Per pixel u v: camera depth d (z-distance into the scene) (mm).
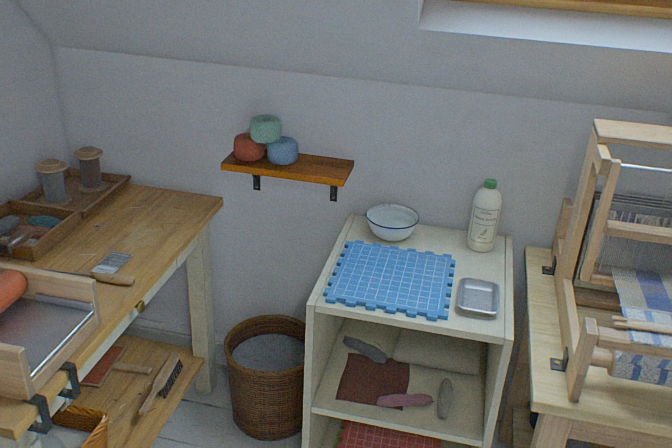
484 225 1765
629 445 1381
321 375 1795
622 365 1319
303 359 2095
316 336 1636
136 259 1657
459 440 1640
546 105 1734
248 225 2121
